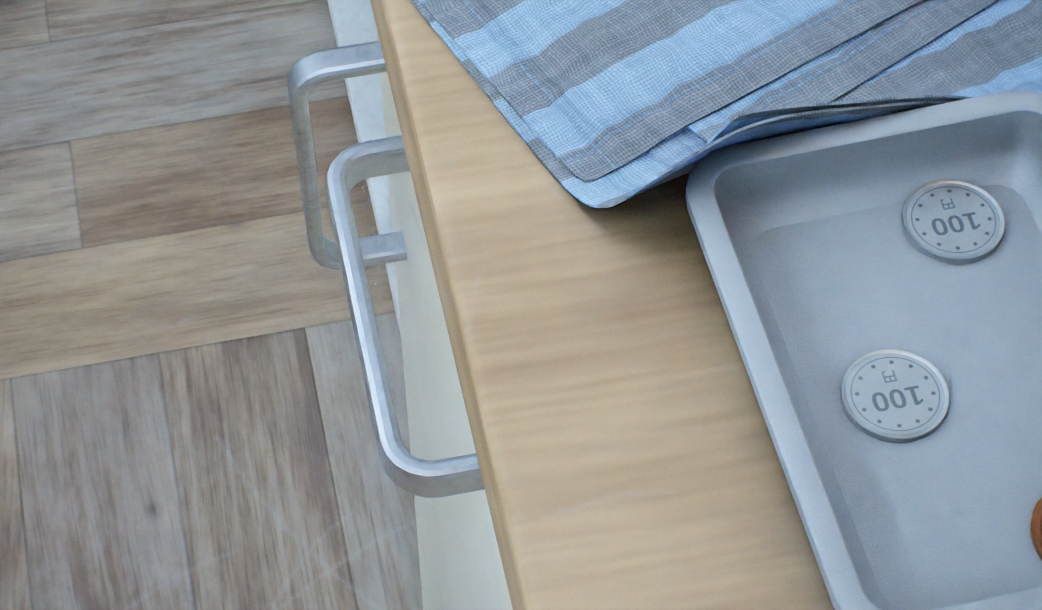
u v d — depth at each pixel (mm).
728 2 558
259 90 1558
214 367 1426
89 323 1446
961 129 518
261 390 1415
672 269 517
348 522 1360
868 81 546
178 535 1356
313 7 1602
